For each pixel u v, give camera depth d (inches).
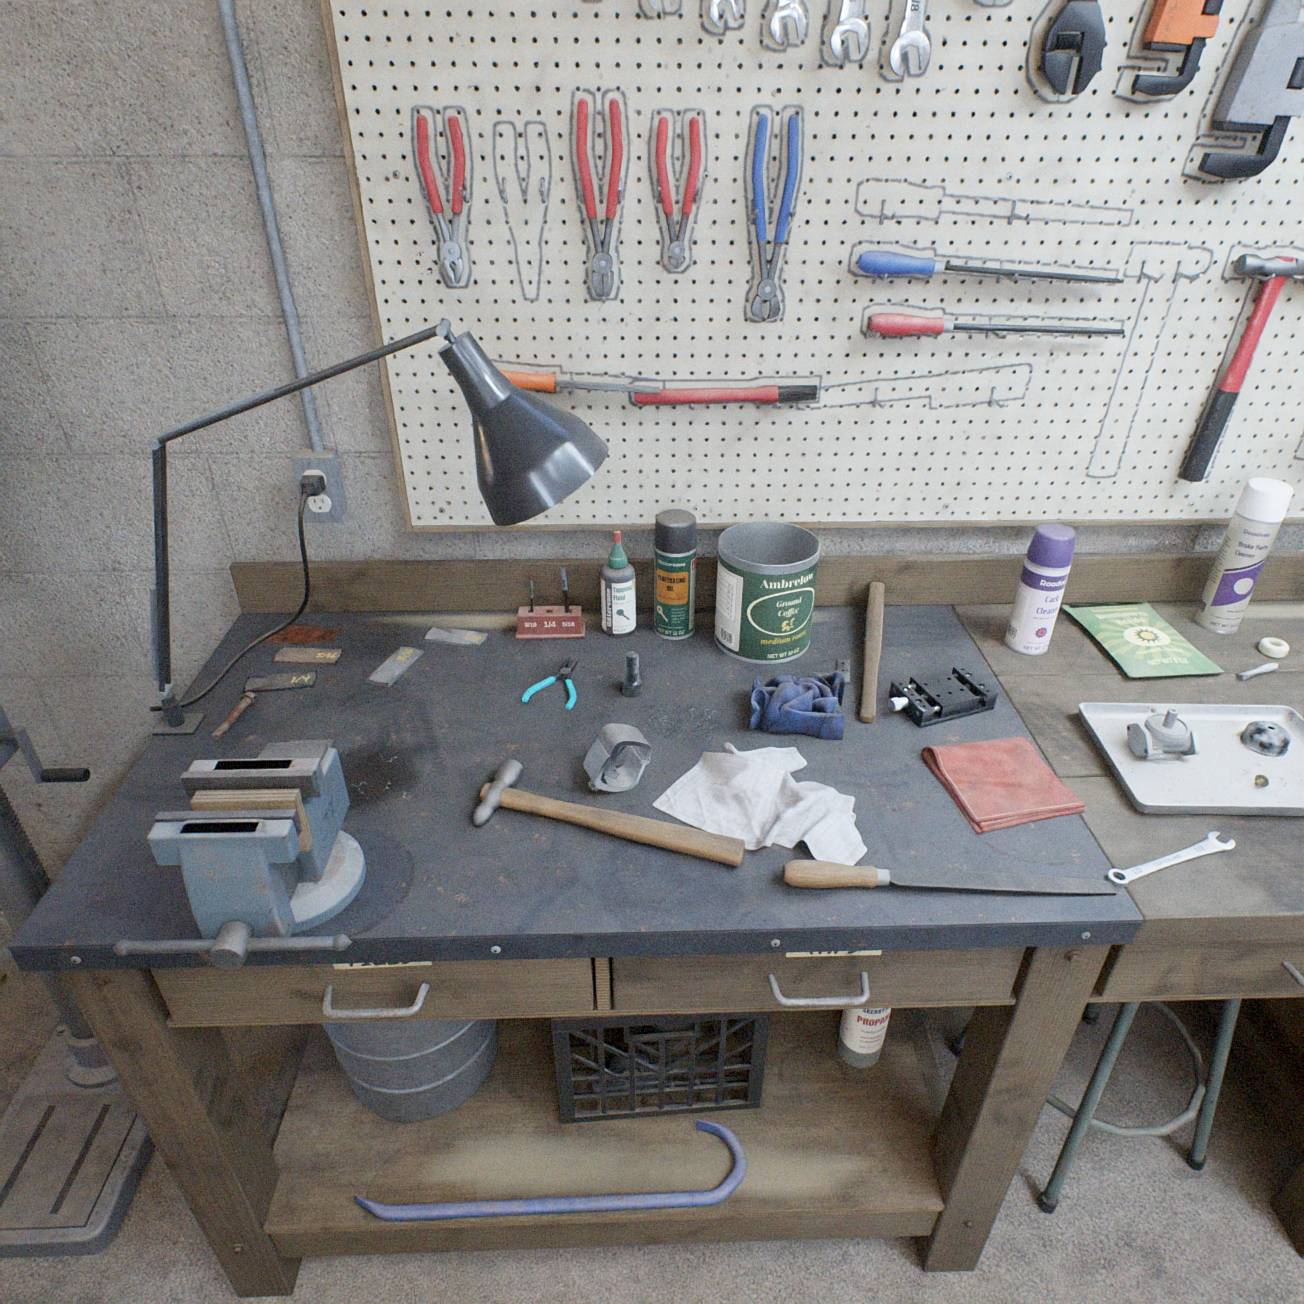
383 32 43.13
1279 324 52.09
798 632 54.20
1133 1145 65.65
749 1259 59.22
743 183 47.17
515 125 45.39
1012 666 54.56
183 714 49.01
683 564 54.11
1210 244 49.59
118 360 51.93
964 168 47.15
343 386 53.17
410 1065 53.85
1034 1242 60.18
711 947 38.31
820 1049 62.68
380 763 46.57
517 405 39.20
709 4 42.23
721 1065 56.03
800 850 41.60
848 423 54.41
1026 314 51.29
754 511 57.34
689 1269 58.71
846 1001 40.40
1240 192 48.22
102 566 58.96
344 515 57.59
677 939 37.96
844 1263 59.06
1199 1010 75.13
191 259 49.17
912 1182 55.22
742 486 56.38
